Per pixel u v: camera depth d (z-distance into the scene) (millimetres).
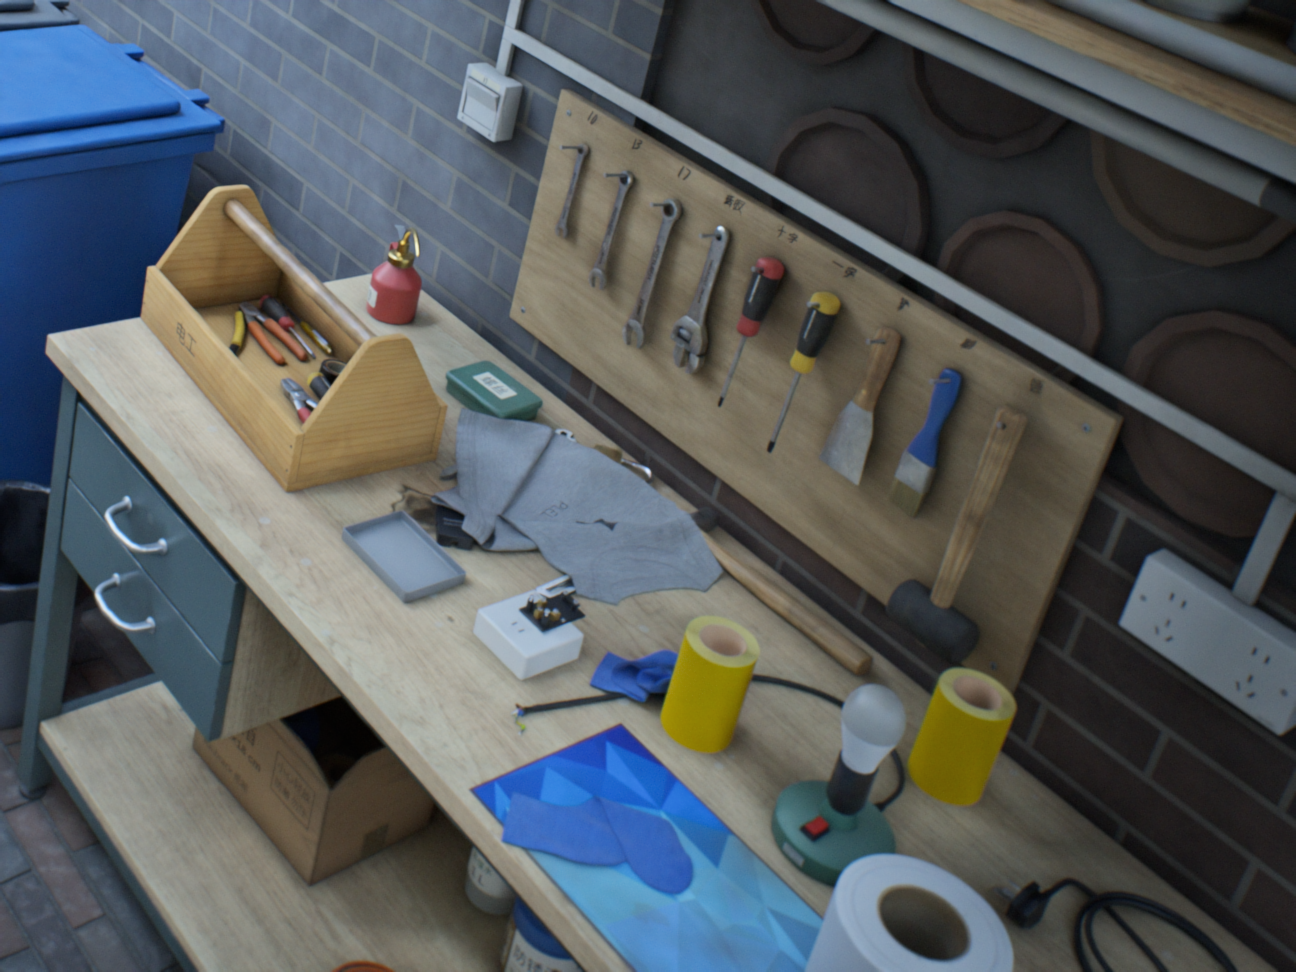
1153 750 1724
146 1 3236
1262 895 1647
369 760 2228
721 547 2087
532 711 1783
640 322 2207
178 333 2286
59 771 2480
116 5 3334
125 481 2211
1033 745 1836
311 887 2325
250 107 2977
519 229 2432
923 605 1851
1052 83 1458
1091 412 1725
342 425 2070
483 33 2453
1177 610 1652
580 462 2215
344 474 2108
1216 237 1634
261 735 2369
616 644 1911
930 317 1870
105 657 2905
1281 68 1293
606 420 2326
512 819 1635
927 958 1518
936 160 1884
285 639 2106
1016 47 1457
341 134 2763
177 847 2348
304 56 2826
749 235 2067
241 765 2420
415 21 2577
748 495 2110
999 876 1684
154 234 2889
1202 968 1619
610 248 2250
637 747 1762
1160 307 1692
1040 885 1683
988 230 1832
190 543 2087
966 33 1504
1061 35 1400
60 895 2435
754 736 1810
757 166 2092
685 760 1758
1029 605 1806
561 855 1599
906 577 1930
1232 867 1669
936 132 1881
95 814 2398
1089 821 1781
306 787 2297
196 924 2236
